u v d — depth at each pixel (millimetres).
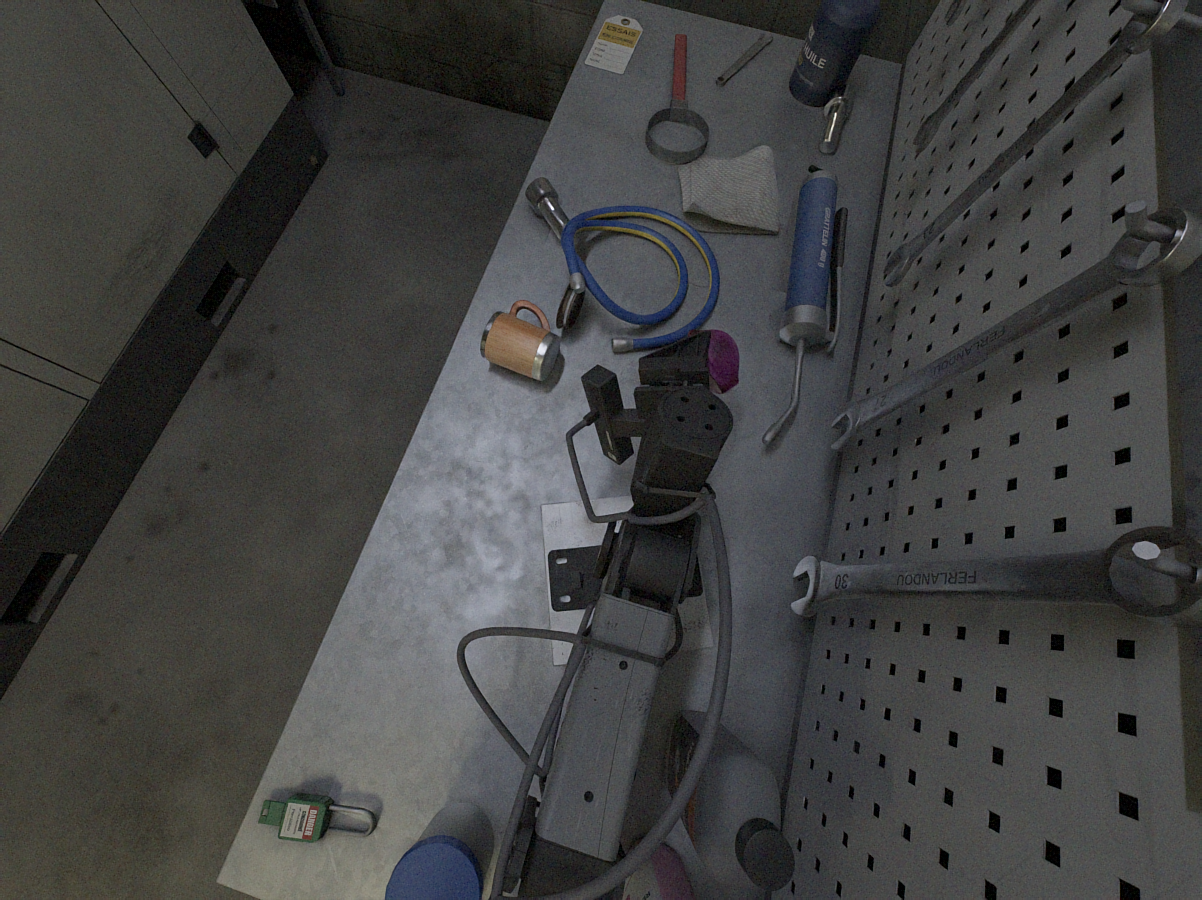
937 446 457
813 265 688
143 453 1486
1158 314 290
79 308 1212
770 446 669
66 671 1327
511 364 645
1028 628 312
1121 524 275
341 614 591
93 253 1206
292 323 1650
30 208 1067
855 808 420
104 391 1326
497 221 1794
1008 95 515
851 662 489
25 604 1372
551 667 581
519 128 1925
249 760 1278
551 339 633
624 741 346
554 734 453
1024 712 298
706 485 416
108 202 1206
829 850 437
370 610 593
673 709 571
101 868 1203
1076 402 327
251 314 1655
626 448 553
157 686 1322
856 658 483
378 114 1925
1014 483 377
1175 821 216
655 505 410
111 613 1372
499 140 1905
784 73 874
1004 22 569
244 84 1453
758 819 352
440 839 449
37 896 1184
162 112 1263
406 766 547
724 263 753
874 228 780
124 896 1189
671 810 232
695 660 587
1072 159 397
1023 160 458
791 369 704
